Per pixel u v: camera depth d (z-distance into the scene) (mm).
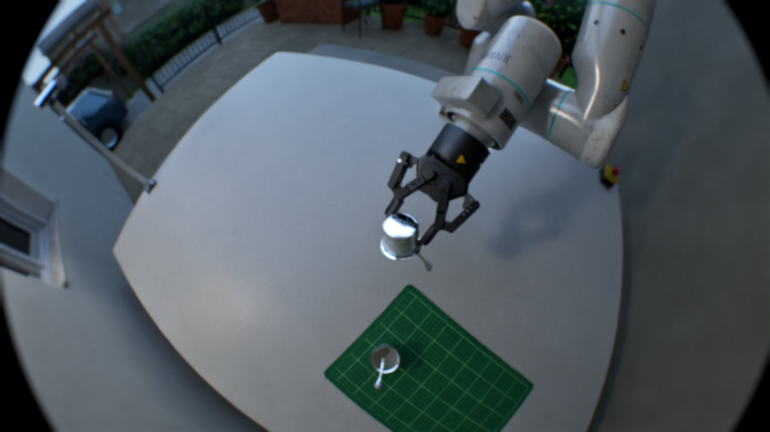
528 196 622
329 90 766
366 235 552
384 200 590
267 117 705
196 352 397
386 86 784
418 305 490
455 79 240
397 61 1591
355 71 824
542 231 579
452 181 294
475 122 238
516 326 477
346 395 402
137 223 516
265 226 546
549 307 495
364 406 394
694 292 370
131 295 518
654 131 785
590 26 154
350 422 378
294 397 391
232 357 409
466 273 526
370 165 631
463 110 242
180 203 558
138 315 471
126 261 456
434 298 501
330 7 2586
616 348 701
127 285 539
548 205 615
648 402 351
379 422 382
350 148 653
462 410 394
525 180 645
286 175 609
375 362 425
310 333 455
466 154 260
